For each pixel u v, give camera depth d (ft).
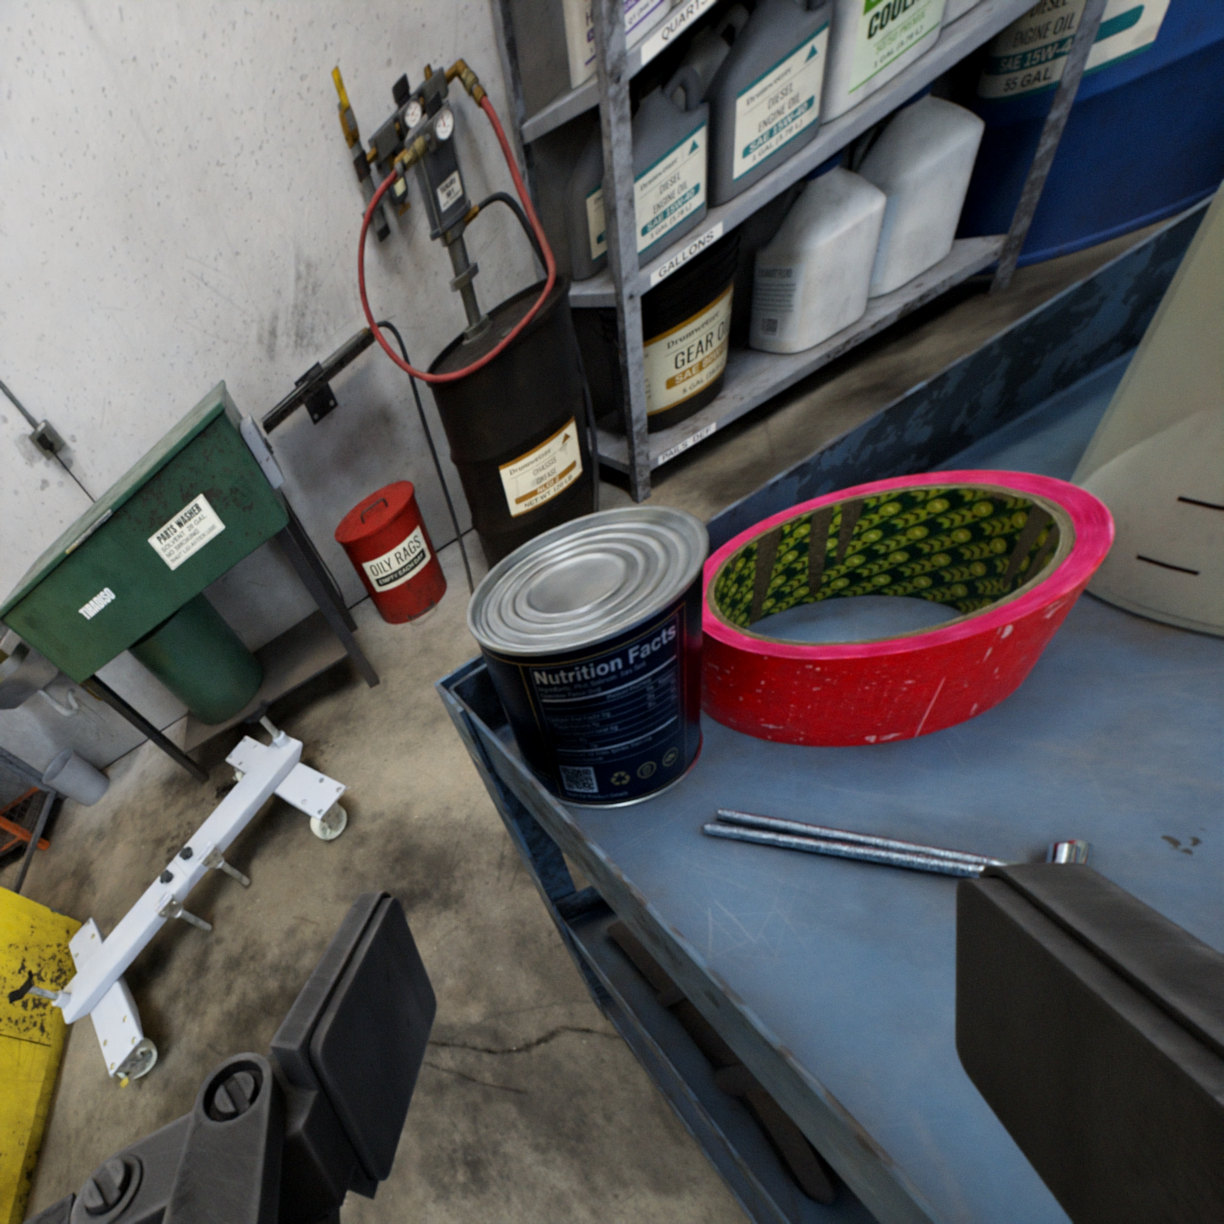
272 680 6.171
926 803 0.604
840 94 3.336
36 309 4.697
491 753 0.907
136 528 4.275
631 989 1.553
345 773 5.227
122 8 3.588
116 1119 4.385
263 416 5.436
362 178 4.133
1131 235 3.574
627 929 1.584
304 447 5.679
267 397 5.315
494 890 3.566
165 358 5.023
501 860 3.665
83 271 4.537
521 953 3.222
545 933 3.207
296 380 5.217
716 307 4.127
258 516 4.273
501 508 4.626
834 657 0.591
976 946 0.169
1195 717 0.522
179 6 3.598
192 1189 0.179
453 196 3.560
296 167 4.181
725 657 0.697
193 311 4.783
